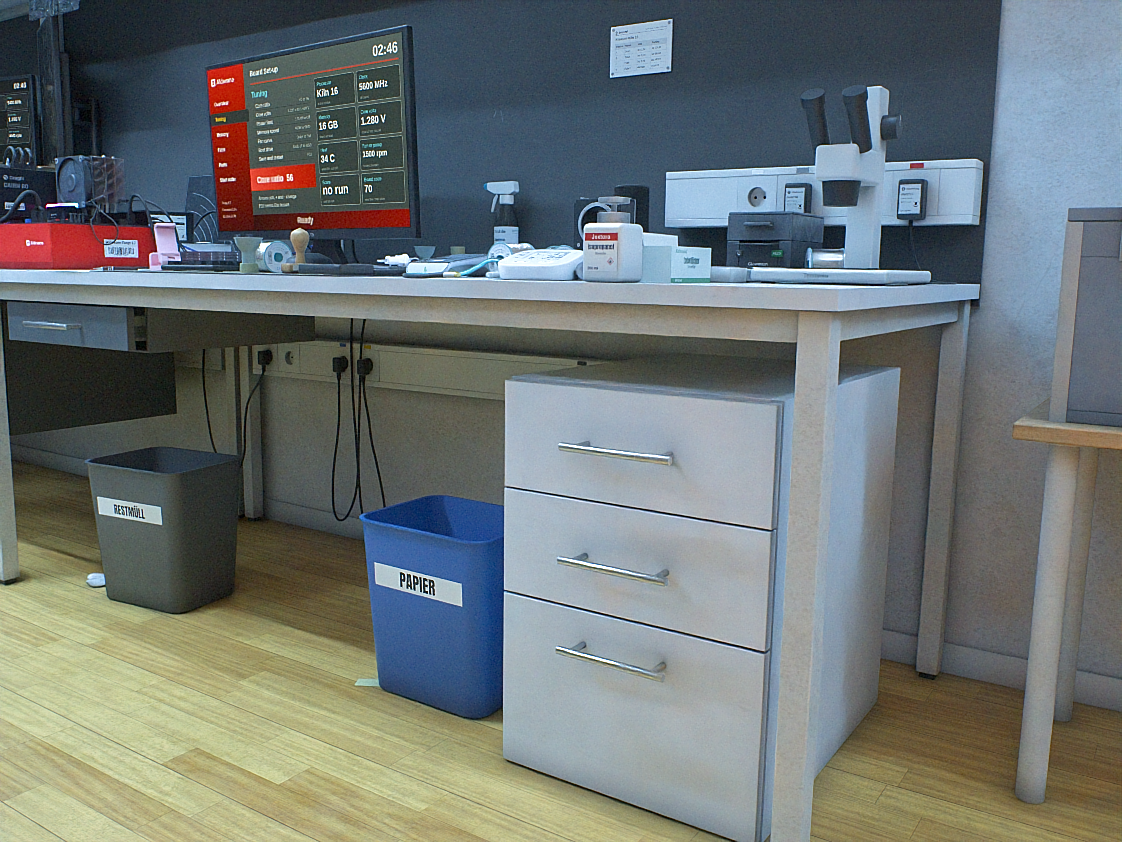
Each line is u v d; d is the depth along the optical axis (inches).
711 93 78.87
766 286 47.00
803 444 45.70
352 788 56.58
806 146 75.08
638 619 53.25
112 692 68.65
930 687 71.32
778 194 74.31
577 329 52.31
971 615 72.61
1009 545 70.54
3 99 128.18
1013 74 66.77
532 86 88.31
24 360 98.42
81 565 97.27
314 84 87.40
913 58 69.98
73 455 139.17
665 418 50.86
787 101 75.48
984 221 68.65
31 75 125.71
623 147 83.90
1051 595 53.80
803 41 74.23
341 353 102.93
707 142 79.56
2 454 89.43
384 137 83.06
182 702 67.30
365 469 106.42
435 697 66.72
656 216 82.93
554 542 55.80
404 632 67.31
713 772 51.74
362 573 96.17
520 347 92.87
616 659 54.36
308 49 87.19
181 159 117.34
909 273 56.03
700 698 51.66
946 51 68.69
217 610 85.30
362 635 80.08
